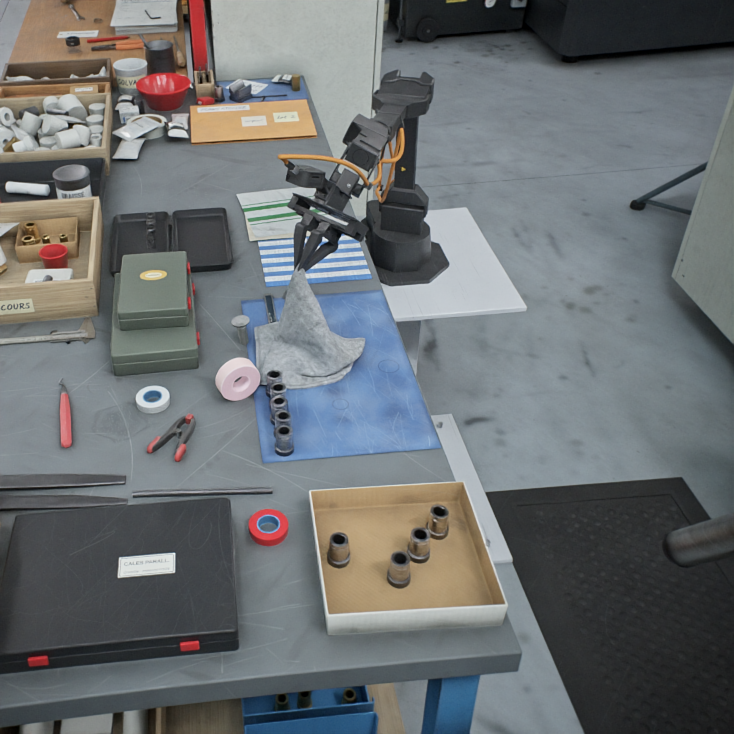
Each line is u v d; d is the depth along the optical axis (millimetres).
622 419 2597
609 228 3481
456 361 2837
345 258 1746
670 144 4059
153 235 1792
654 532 2242
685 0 4734
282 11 2466
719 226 2699
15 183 1995
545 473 2430
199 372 1470
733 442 2512
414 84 1623
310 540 1174
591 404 2653
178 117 2288
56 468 1298
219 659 1037
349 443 1319
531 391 2708
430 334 2958
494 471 2440
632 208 3593
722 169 2666
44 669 1034
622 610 2065
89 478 1270
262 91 2475
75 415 1392
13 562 1112
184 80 2424
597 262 3286
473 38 5330
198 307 1625
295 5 2459
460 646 1043
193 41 2488
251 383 1398
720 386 2705
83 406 1409
